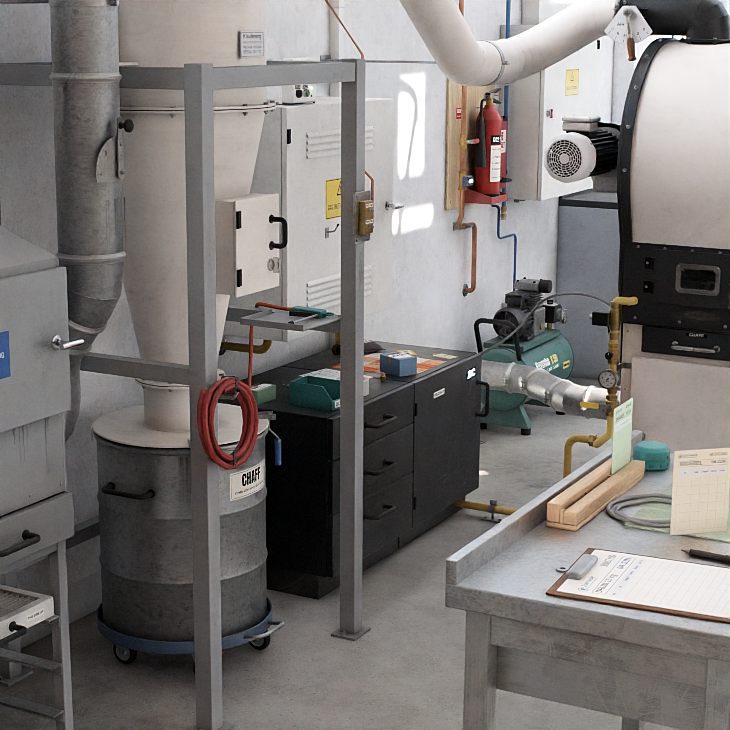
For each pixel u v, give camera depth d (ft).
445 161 21.358
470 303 22.645
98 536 15.263
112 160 11.296
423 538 17.590
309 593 15.719
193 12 12.304
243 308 14.665
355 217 13.790
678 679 7.422
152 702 13.262
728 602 7.538
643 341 16.827
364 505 15.986
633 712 7.698
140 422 13.795
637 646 7.494
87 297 11.484
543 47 17.624
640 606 7.494
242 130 12.819
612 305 16.736
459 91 21.422
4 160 13.461
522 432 22.062
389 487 16.459
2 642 10.975
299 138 15.801
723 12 16.736
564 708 13.200
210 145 11.686
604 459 9.664
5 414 10.752
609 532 8.636
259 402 15.702
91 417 14.959
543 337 22.433
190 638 13.459
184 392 13.418
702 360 16.591
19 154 13.625
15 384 10.812
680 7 16.796
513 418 22.091
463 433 18.037
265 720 12.937
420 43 20.308
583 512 8.718
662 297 16.567
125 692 13.456
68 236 11.407
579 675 7.805
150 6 12.257
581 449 21.342
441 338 21.884
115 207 11.454
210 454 11.785
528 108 22.543
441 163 21.266
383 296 17.846
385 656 14.280
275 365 17.924
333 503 15.379
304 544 15.617
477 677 7.942
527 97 22.518
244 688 13.563
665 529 8.659
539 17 23.036
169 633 13.439
